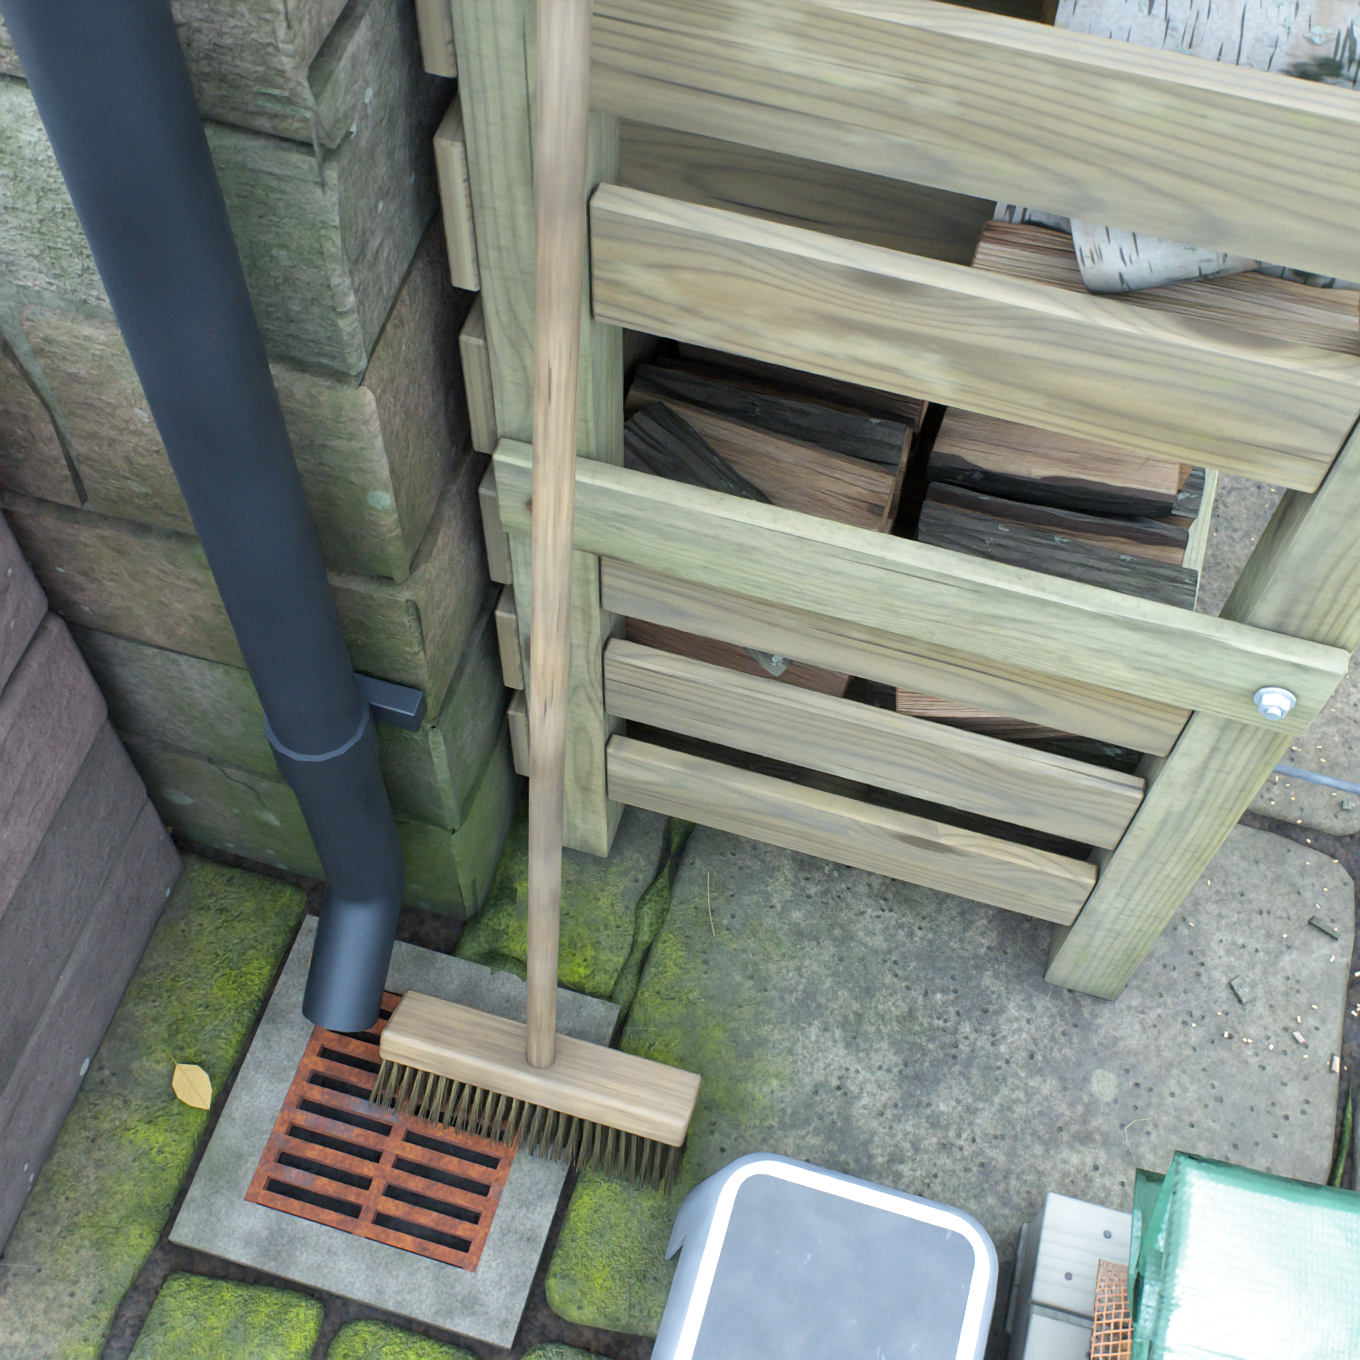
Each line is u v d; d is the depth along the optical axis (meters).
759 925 1.735
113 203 0.808
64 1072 1.585
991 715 1.391
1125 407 1.002
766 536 1.176
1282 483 1.017
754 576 1.220
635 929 1.733
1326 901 1.760
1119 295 1.003
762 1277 1.354
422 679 1.328
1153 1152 1.632
